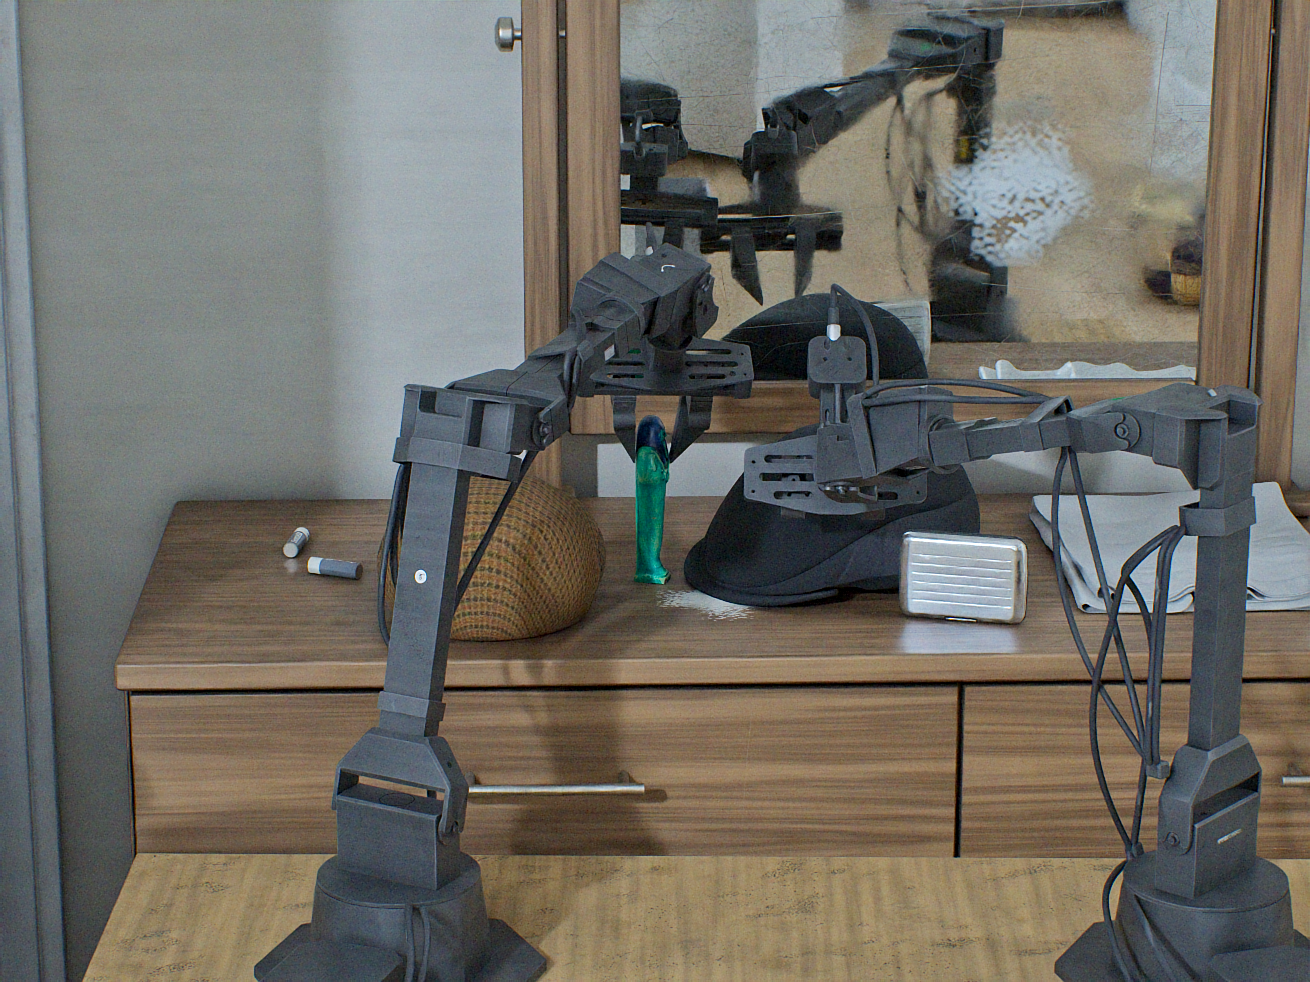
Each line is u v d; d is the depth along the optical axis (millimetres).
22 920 3344
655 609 2893
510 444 2494
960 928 2636
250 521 3149
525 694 2784
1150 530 3076
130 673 2756
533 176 3083
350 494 3245
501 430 2494
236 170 3154
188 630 2837
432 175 3162
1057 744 2813
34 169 3147
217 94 3134
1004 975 2550
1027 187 3120
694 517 3163
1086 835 2837
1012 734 2809
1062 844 2838
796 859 2773
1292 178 3109
